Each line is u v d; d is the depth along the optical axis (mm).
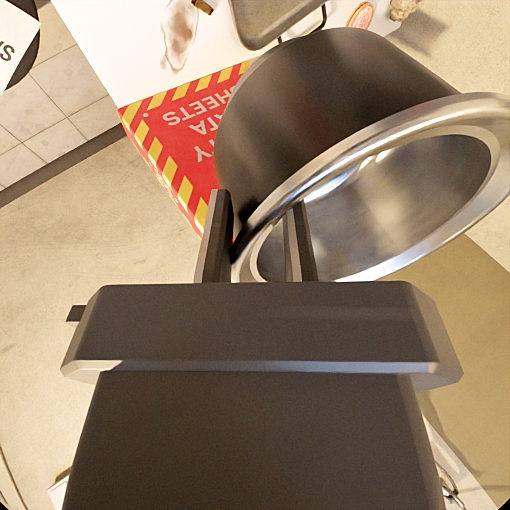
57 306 916
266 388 63
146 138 393
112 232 1003
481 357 759
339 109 105
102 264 959
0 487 716
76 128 1109
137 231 996
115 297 77
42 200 1082
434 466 54
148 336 70
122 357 67
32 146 1062
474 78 617
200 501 52
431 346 64
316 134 105
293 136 111
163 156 380
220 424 60
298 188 92
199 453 57
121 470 56
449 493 626
